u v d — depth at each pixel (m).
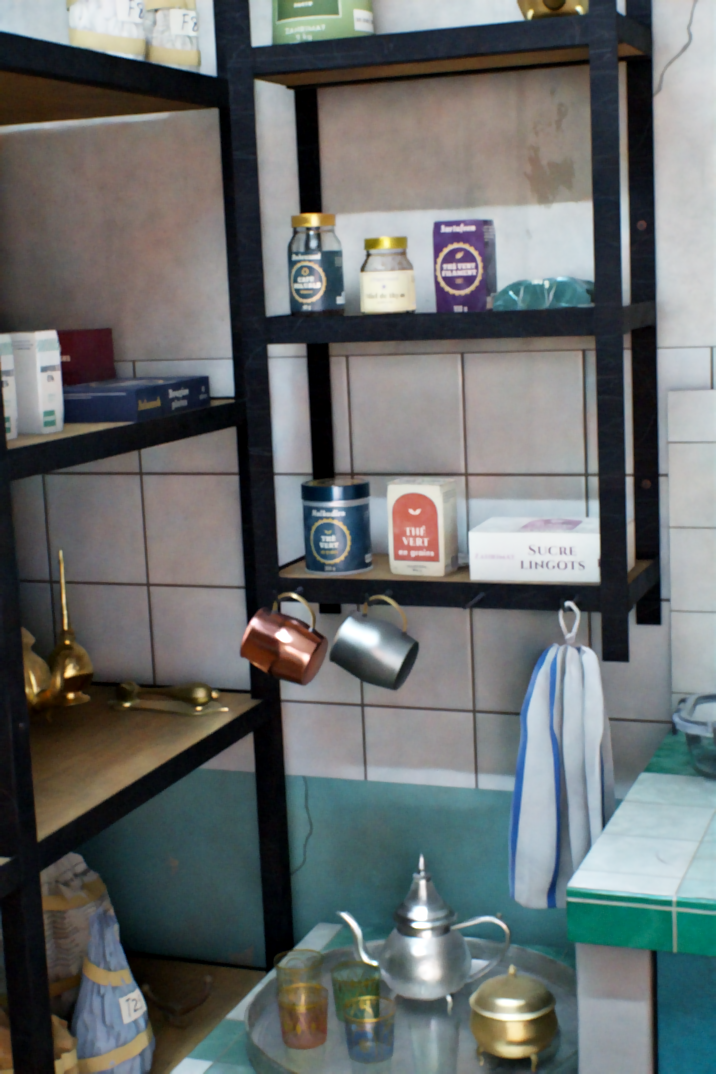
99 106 1.944
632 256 1.906
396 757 2.120
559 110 1.913
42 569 2.263
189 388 1.934
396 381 2.038
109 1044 1.848
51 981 1.992
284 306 2.074
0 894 1.525
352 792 2.151
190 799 2.239
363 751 2.136
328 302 1.900
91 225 2.152
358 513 1.939
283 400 2.096
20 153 2.171
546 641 2.024
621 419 1.751
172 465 2.167
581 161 1.914
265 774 2.112
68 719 2.043
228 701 2.095
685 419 1.908
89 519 2.224
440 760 2.099
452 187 1.973
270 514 1.914
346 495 1.927
